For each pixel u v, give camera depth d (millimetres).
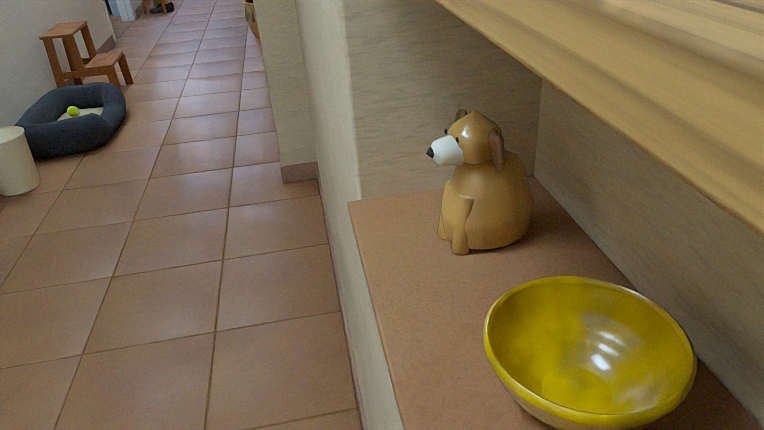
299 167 2584
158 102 3684
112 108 3325
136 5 6086
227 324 1809
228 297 1925
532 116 593
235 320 1823
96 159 2970
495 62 555
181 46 4899
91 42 3873
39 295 1998
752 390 346
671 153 84
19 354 1749
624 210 458
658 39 83
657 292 430
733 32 74
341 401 1519
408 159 592
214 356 1692
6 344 1792
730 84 71
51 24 3809
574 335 385
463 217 488
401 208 582
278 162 2807
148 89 3929
